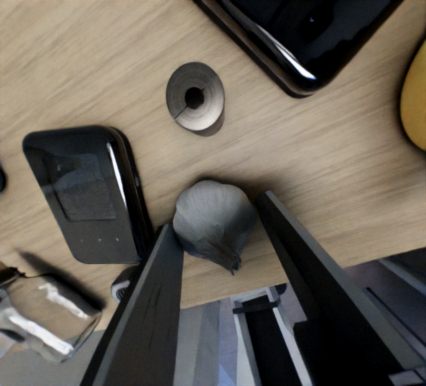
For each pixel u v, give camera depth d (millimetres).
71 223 99
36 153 85
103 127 81
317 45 61
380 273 1078
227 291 130
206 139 90
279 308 306
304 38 60
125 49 78
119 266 129
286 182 95
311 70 64
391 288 1114
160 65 80
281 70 67
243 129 87
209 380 792
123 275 119
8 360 468
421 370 1393
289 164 91
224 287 128
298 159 90
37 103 90
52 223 119
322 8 57
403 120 76
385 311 1191
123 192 89
